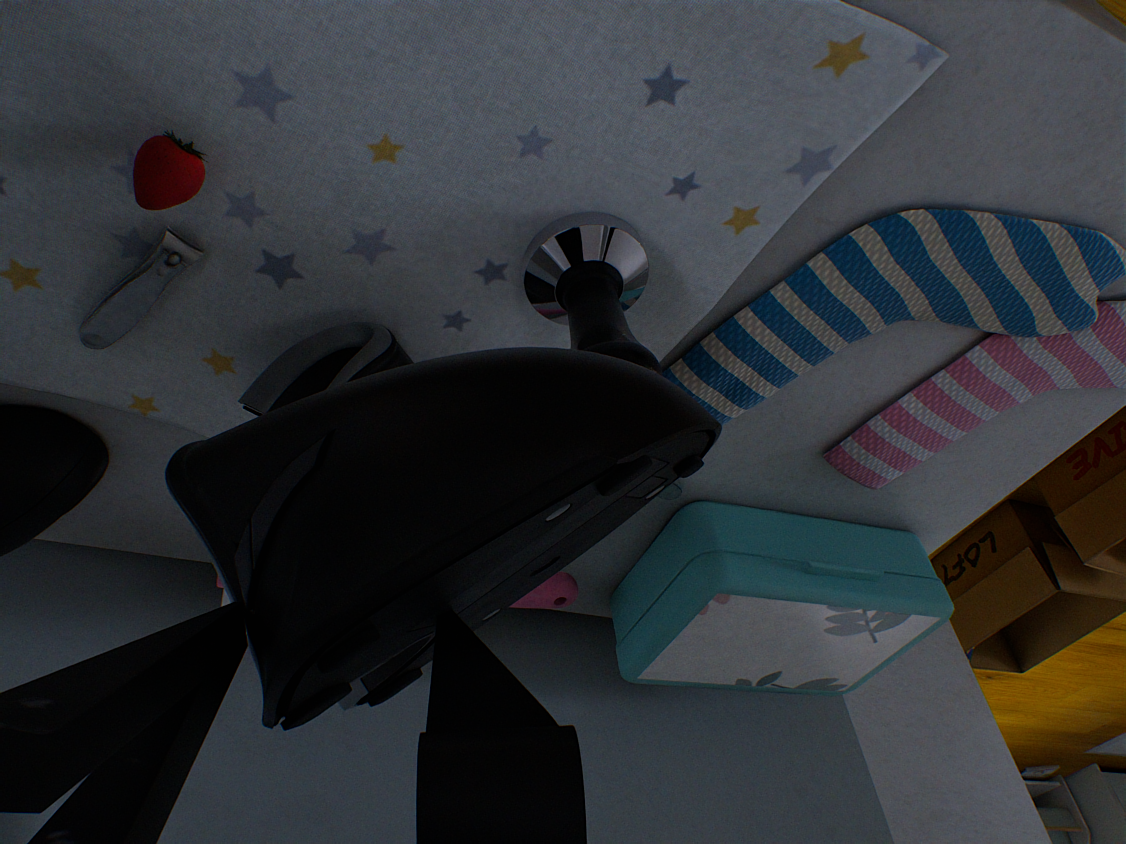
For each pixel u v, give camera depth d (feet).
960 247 1.372
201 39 1.014
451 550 0.428
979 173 1.303
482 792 0.327
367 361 1.278
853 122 1.195
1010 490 1.984
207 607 1.829
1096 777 13.374
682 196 1.260
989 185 1.323
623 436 0.463
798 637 1.935
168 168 1.054
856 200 1.313
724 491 1.847
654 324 1.437
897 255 1.368
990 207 1.355
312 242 1.242
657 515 1.885
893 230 1.338
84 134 1.082
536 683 2.072
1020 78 1.191
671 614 1.809
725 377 1.525
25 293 1.248
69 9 0.972
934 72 1.169
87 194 1.144
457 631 0.517
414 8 1.017
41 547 1.754
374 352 1.277
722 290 1.395
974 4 1.104
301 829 1.639
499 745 0.341
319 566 0.481
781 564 1.797
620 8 1.045
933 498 1.969
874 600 1.852
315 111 1.095
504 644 2.101
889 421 1.691
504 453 0.477
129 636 1.721
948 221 1.340
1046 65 1.181
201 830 1.564
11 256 1.198
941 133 1.242
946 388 1.636
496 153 1.171
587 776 1.977
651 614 1.887
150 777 0.473
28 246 1.191
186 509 0.563
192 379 1.411
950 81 1.182
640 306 1.410
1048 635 7.754
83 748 0.410
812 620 1.880
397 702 1.885
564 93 1.117
